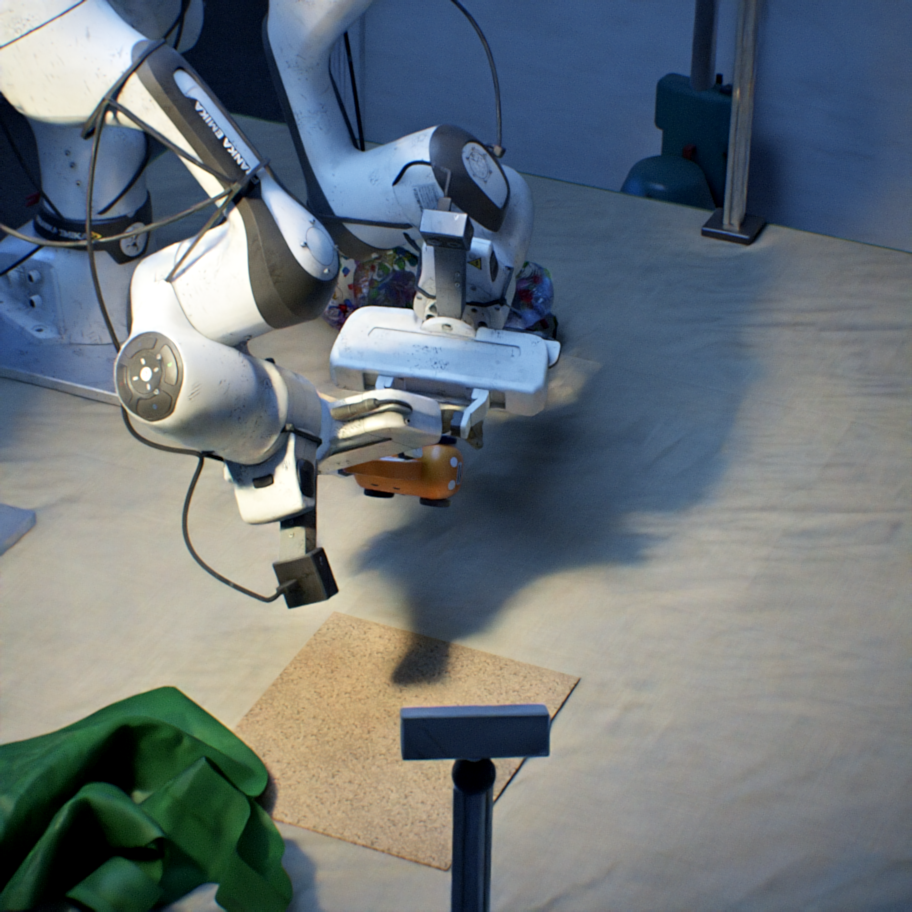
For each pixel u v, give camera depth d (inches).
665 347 115.37
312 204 101.78
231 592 99.17
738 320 117.53
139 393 84.89
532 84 150.85
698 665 95.76
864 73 141.86
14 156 195.10
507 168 103.60
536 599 99.11
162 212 125.60
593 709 93.46
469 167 99.56
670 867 86.36
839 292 119.91
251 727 92.08
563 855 86.79
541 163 153.05
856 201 145.64
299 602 89.38
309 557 88.68
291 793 89.08
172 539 102.11
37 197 114.39
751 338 116.18
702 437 109.08
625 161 150.64
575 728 92.52
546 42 149.19
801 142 145.38
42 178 111.80
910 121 142.03
